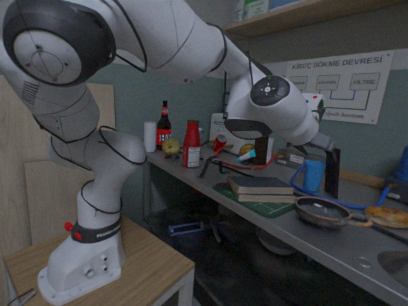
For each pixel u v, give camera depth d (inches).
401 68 31.44
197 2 50.49
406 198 27.92
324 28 39.06
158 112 50.52
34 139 36.18
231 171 36.94
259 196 25.79
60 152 19.28
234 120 18.87
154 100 49.29
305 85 42.31
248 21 41.95
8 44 9.18
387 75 32.58
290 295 31.89
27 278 22.04
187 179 33.00
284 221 22.15
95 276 22.06
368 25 34.07
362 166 36.06
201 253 39.47
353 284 34.58
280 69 46.41
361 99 35.35
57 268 20.47
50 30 8.88
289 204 25.74
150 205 54.65
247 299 30.82
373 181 33.33
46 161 36.91
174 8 11.33
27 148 35.73
